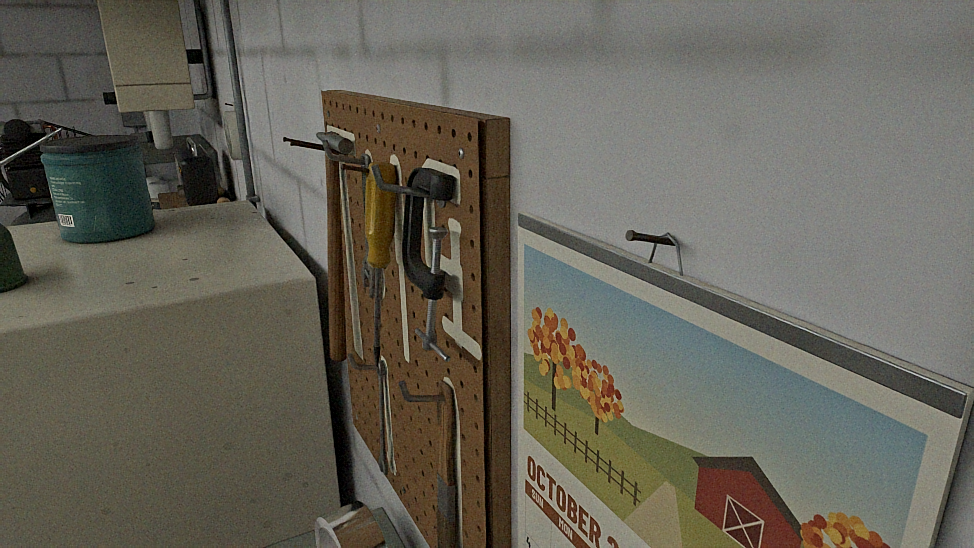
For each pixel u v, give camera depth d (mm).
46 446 833
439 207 507
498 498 533
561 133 387
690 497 330
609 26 333
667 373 329
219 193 2080
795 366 260
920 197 213
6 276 896
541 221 411
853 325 242
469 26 466
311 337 966
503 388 502
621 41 327
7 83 2853
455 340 524
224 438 945
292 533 1047
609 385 376
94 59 2979
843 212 238
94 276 953
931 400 214
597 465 402
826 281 248
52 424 829
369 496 1015
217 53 1735
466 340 504
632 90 326
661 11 300
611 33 333
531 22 395
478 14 452
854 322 241
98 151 1078
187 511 950
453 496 576
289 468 1010
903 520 230
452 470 571
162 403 888
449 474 569
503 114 444
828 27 231
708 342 300
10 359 786
